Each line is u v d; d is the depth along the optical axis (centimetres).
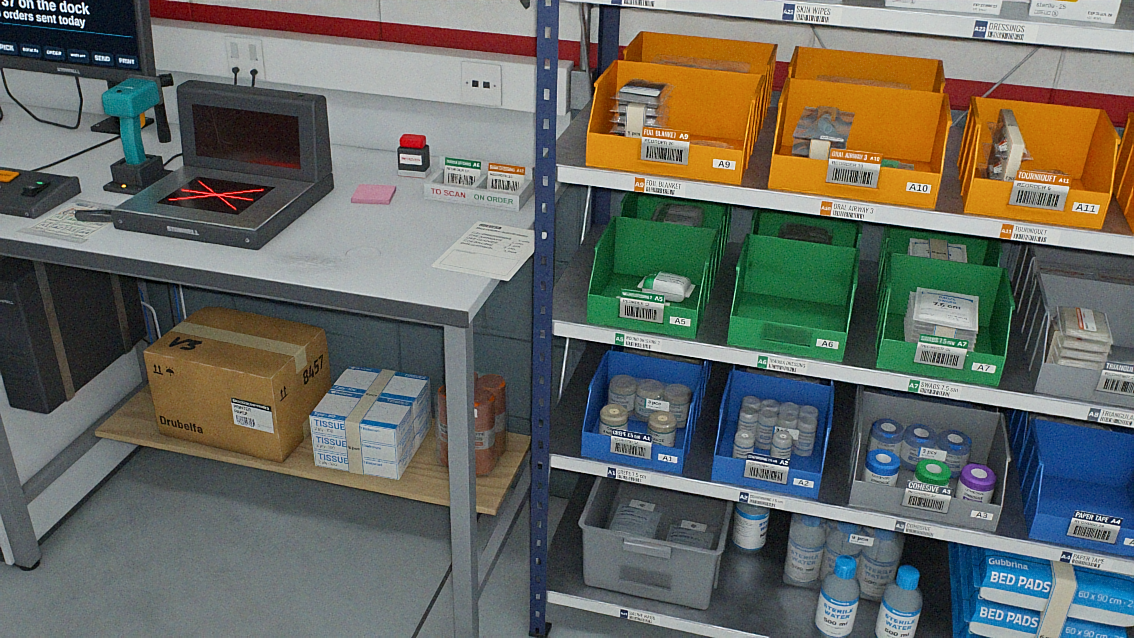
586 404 224.1
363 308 180.5
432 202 213.7
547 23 167.6
